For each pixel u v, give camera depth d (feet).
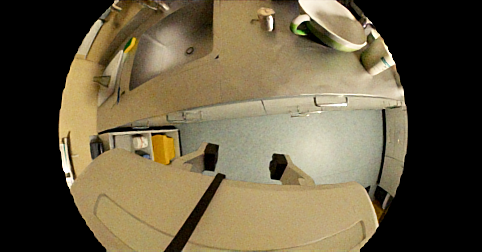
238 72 0.942
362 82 0.630
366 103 1.405
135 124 2.396
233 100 0.959
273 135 3.714
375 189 2.312
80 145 1.387
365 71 0.599
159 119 2.169
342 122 3.050
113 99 1.586
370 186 2.476
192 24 1.598
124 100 1.421
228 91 0.968
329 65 0.733
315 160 3.355
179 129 4.602
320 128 3.299
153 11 1.256
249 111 2.351
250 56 0.911
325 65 0.744
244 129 3.944
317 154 3.337
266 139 3.773
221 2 0.962
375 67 0.438
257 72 0.903
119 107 1.480
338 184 0.201
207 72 1.013
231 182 0.204
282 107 2.053
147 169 0.186
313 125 3.364
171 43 1.960
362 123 2.760
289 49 0.822
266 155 3.783
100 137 1.933
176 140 4.194
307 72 0.796
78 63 0.865
